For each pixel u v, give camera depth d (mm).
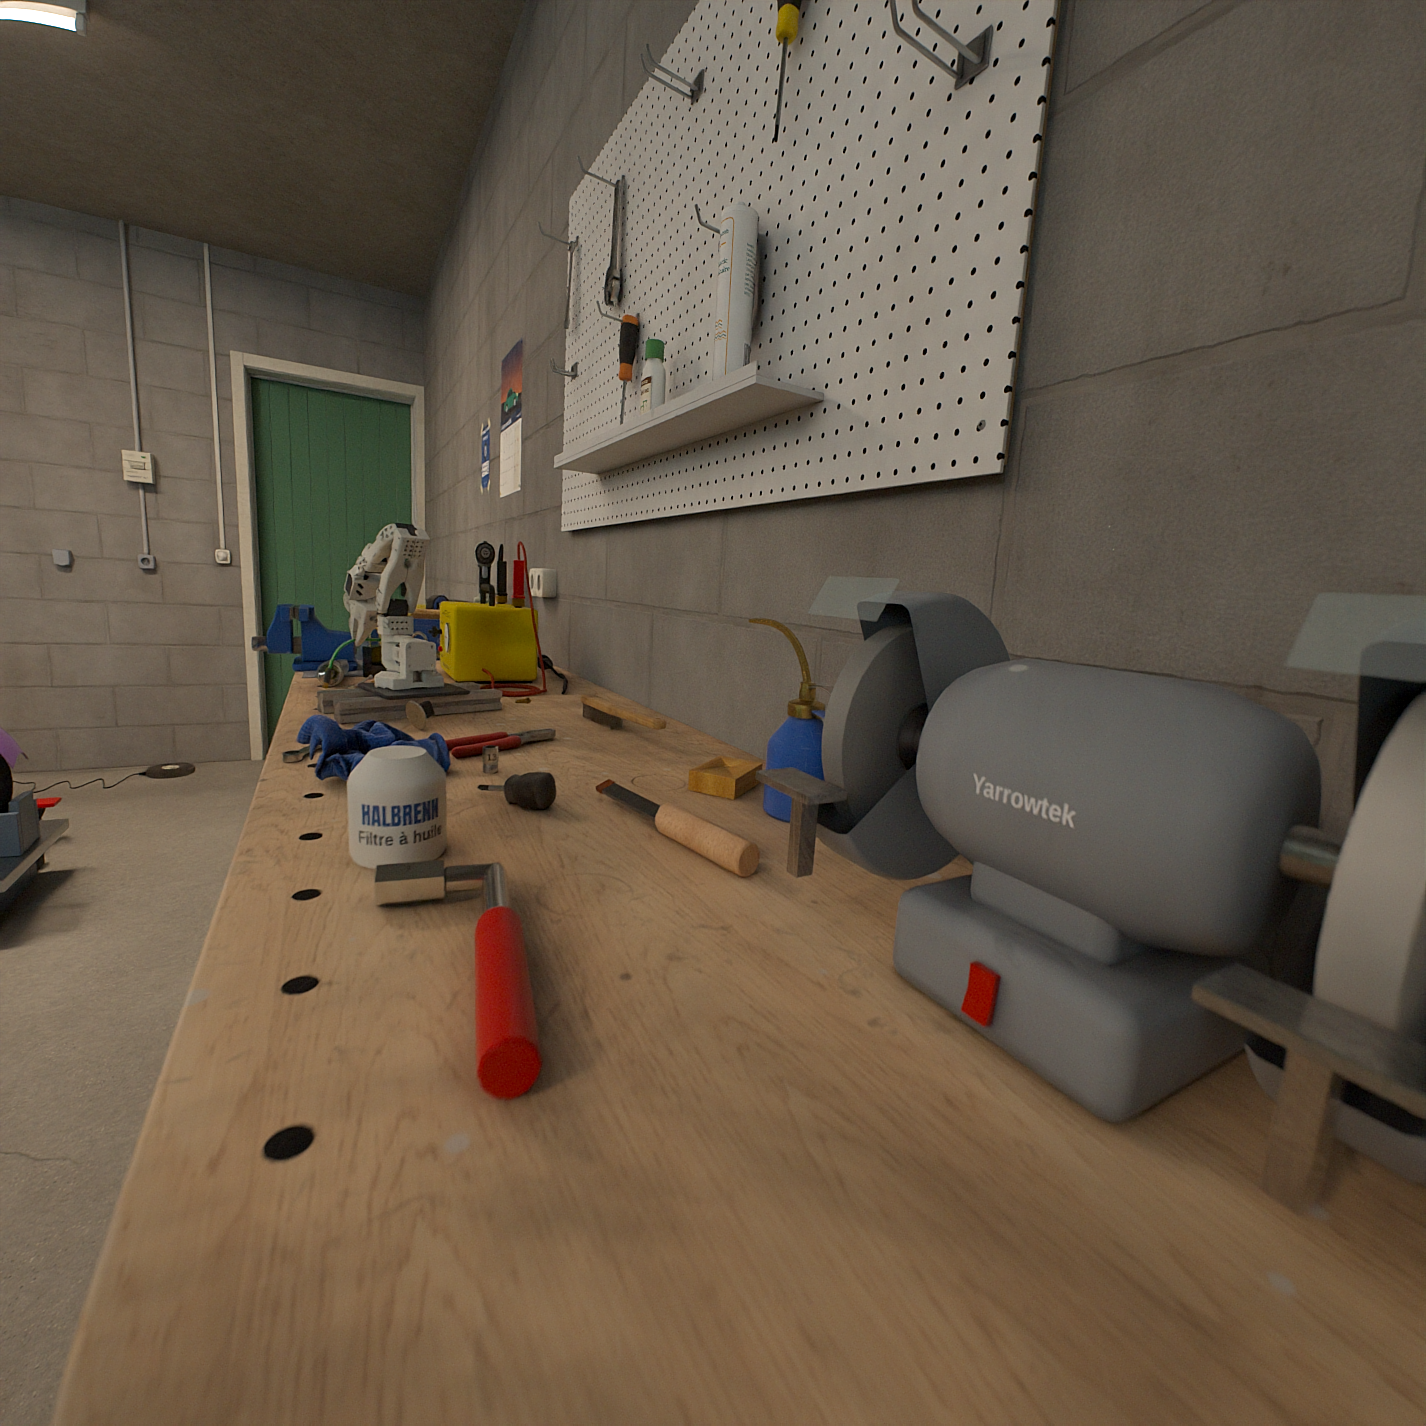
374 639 1299
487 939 380
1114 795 306
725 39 950
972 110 596
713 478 1019
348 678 1401
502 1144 278
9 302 3222
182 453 3647
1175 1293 236
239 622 3905
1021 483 593
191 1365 194
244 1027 336
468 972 397
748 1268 234
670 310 1127
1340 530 406
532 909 479
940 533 674
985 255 589
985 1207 264
